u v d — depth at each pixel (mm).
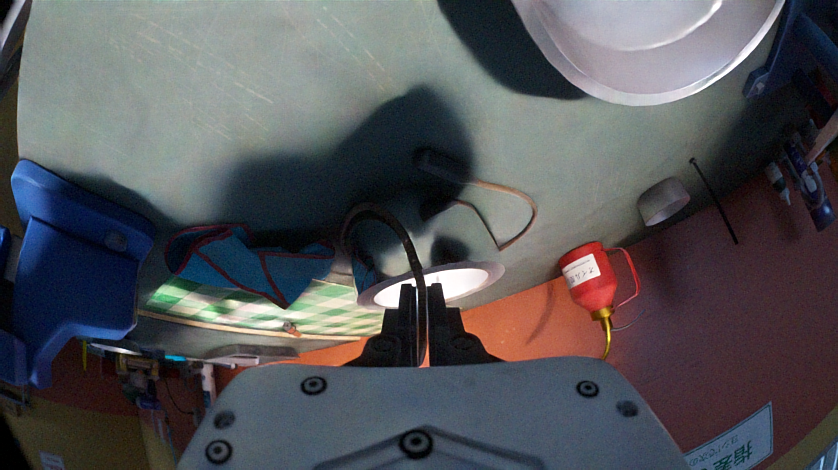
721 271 427
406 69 108
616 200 285
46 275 62
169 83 74
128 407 1952
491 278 212
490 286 489
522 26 98
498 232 281
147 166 101
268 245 202
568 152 185
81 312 83
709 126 187
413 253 134
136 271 137
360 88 111
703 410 348
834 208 243
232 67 82
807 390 183
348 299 368
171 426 1329
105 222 100
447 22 92
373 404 50
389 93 117
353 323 521
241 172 131
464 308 628
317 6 75
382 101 120
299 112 112
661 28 86
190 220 149
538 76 123
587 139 176
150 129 86
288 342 617
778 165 382
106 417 1511
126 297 122
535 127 156
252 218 168
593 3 77
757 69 119
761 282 361
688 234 490
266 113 107
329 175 154
